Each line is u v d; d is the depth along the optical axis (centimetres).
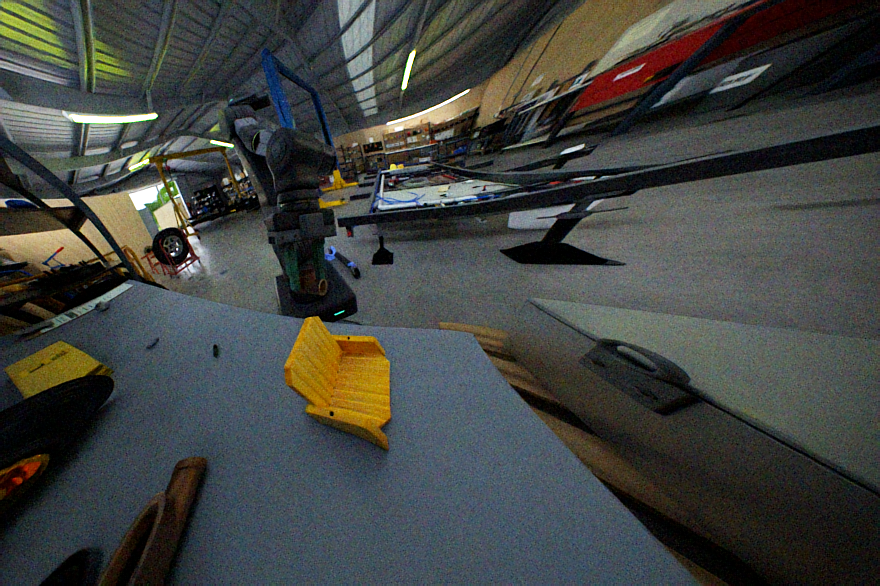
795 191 138.4
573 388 55.8
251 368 25.7
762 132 202.6
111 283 159.9
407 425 14.2
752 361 46.1
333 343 22.1
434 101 706.7
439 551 11.1
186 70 349.9
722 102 273.4
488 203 118.9
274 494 13.5
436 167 360.4
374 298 149.2
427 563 11.0
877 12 262.2
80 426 22.3
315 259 33.1
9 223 107.1
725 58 300.6
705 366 45.3
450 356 17.6
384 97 694.3
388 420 14.6
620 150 251.8
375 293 154.0
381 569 11.1
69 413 21.7
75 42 247.6
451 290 121.6
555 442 13.2
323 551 11.7
